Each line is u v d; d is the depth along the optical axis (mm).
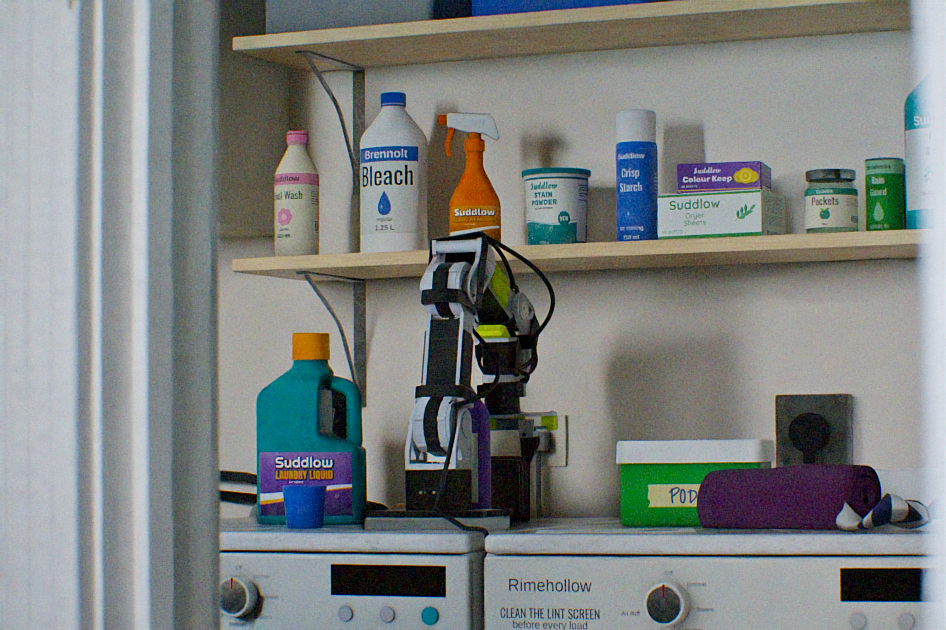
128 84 1524
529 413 3697
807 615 3023
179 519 1565
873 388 3805
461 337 3494
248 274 4222
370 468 4114
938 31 475
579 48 3980
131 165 1525
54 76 1482
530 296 4026
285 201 3954
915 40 3812
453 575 3202
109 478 1487
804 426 3778
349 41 3882
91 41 1494
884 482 3335
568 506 3980
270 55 4008
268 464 3634
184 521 1571
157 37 1538
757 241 3607
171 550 1533
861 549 3006
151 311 1521
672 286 3937
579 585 3137
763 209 3679
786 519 3188
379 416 4114
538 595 3157
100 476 1479
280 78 4183
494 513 3420
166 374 1536
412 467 3448
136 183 1524
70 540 1459
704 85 3936
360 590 3249
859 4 3591
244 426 4208
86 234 1482
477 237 3571
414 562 3224
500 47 3961
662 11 3683
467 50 3987
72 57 1478
